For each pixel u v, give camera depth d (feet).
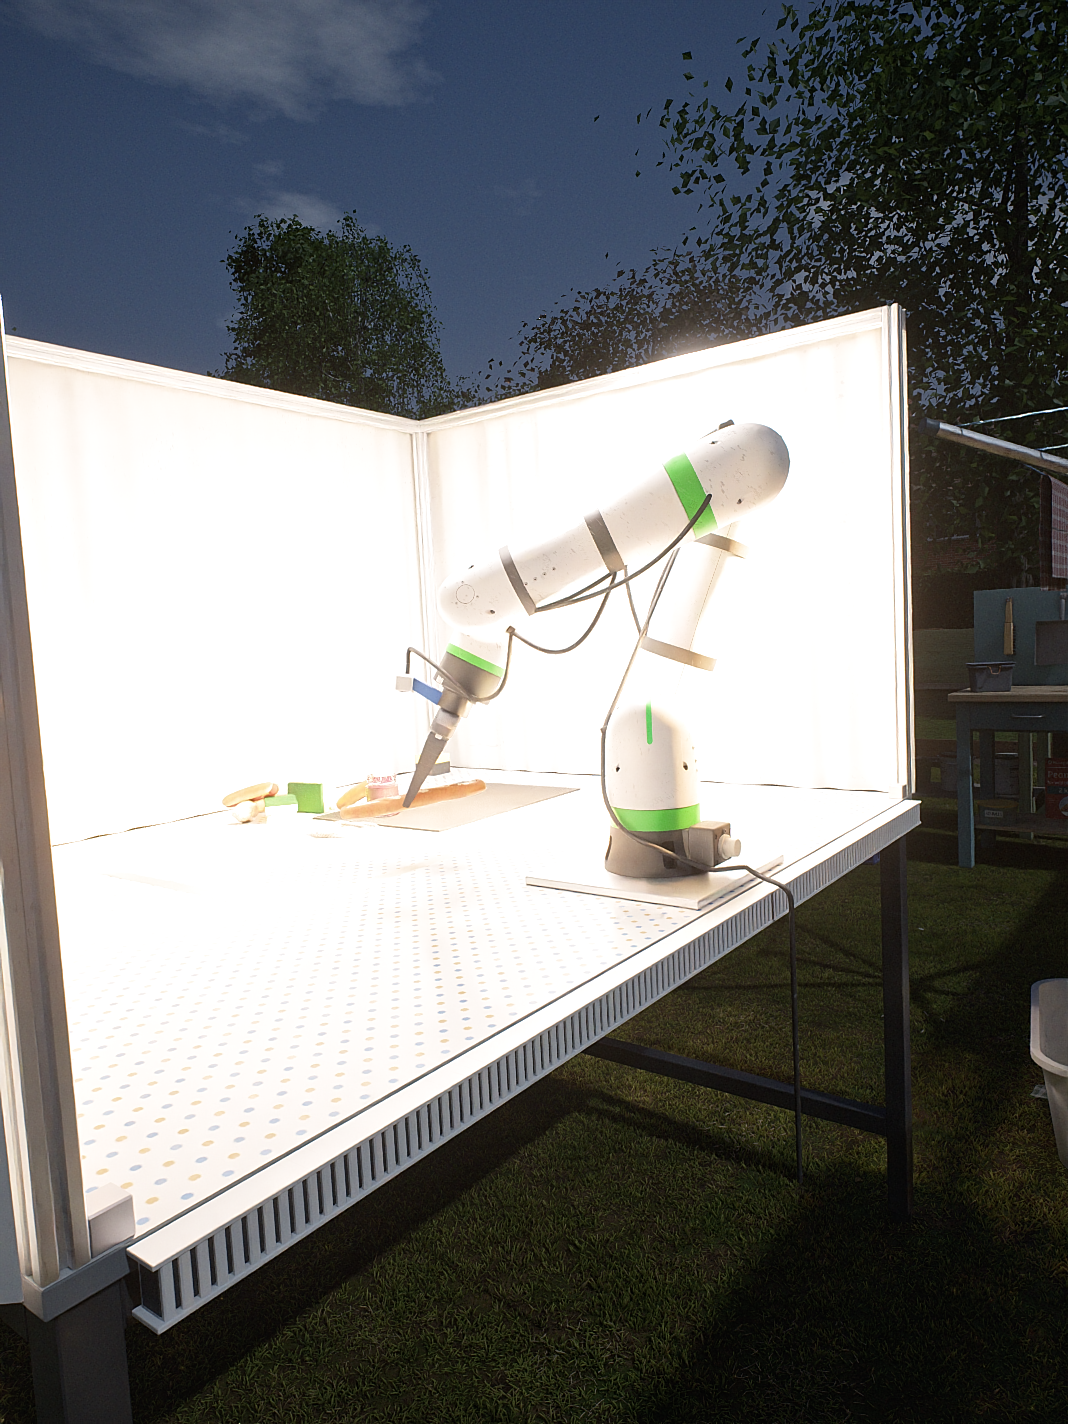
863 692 6.498
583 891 4.325
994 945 11.646
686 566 4.948
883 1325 5.515
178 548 6.785
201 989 3.349
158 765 6.649
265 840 5.889
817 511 6.556
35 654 6.003
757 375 6.726
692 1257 6.210
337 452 7.916
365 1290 6.057
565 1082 8.718
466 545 8.472
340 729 7.968
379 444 8.326
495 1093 2.706
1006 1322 5.486
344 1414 5.059
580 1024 3.057
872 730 6.490
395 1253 6.408
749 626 6.910
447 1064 2.680
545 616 8.041
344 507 7.985
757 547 6.847
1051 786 15.438
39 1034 1.808
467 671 4.903
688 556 4.945
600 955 3.485
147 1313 1.921
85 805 6.267
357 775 8.140
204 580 6.948
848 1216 6.544
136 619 6.530
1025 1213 6.433
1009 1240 6.214
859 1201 6.689
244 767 7.217
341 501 7.955
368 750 8.252
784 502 6.665
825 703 6.664
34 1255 1.799
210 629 6.986
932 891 14.040
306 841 5.794
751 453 4.183
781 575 6.747
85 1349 1.895
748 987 10.711
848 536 6.437
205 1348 5.626
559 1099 8.401
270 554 7.415
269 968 3.532
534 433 7.915
